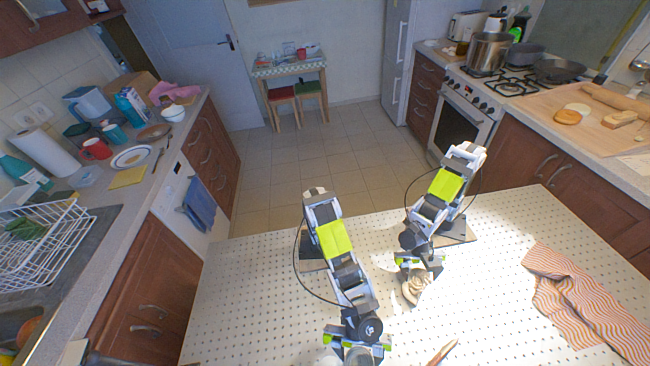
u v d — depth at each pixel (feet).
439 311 2.366
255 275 2.830
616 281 2.414
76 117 4.190
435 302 2.428
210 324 2.494
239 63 8.300
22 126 3.636
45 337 2.089
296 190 7.250
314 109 10.821
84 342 1.352
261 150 8.944
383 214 3.274
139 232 3.214
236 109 9.515
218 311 2.579
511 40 4.458
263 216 6.652
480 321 2.272
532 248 2.721
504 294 2.427
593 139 3.126
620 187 2.719
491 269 2.605
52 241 2.887
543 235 2.824
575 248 2.676
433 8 6.389
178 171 4.240
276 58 8.812
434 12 6.459
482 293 2.443
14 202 3.072
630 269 2.464
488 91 4.551
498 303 2.364
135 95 4.726
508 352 2.087
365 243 2.985
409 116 8.379
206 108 6.077
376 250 2.902
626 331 2.052
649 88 3.717
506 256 2.690
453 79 5.361
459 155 2.114
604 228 3.052
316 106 10.752
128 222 2.967
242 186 7.624
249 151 8.976
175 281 3.716
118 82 5.227
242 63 8.312
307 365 2.164
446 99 5.415
